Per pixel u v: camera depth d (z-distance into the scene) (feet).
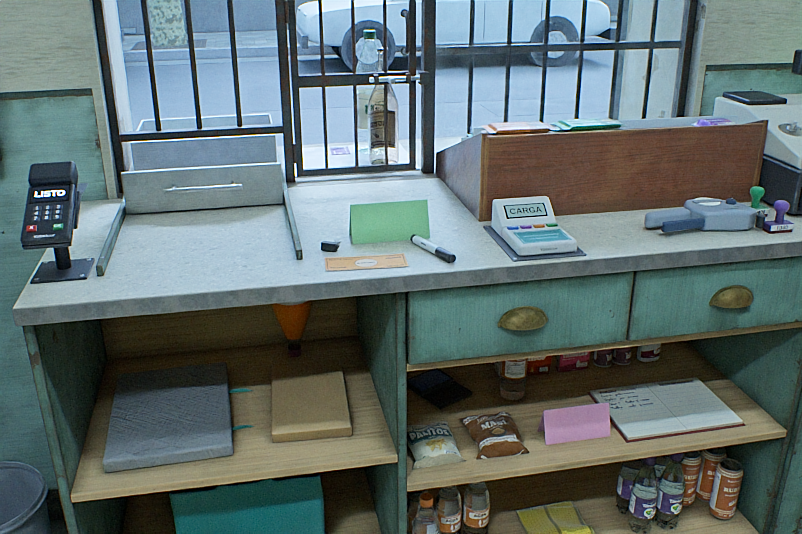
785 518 6.319
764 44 6.796
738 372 6.611
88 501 5.442
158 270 4.819
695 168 5.808
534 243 4.962
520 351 5.164
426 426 5.996
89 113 5.882
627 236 5.330
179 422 5.551
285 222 5.622
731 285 5.313
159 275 4.747
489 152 5.430
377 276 4.720
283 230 5.468
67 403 5.113
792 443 6.040
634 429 6.010
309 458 5.327
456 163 6.076
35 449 6.843
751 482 6.542
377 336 5.817
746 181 5.941
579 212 5.749
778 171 5.769
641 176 5.741
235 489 5.837
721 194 5.939
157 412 5.669
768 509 6.338
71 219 4.535
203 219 5.692
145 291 4.531
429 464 5.655
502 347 5.123
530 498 6.935
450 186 6.314
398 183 6.500
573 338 5.211
